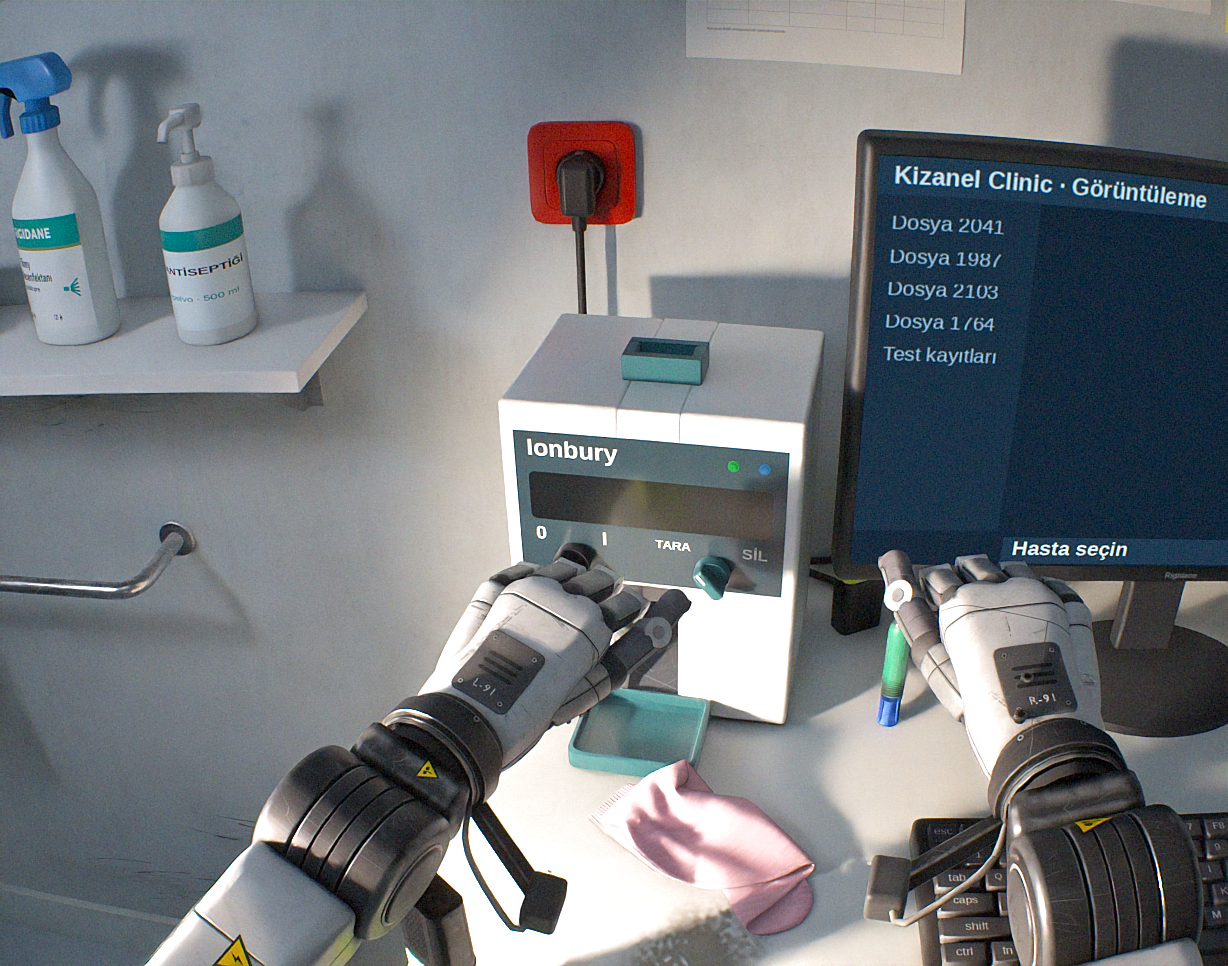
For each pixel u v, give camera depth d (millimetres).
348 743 1282
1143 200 663
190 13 856
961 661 547
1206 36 757
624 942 701
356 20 850
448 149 903
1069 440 761
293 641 1210
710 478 755
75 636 1255
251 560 1159
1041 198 670
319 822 509
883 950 685
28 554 1198
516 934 709
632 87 858
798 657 931
